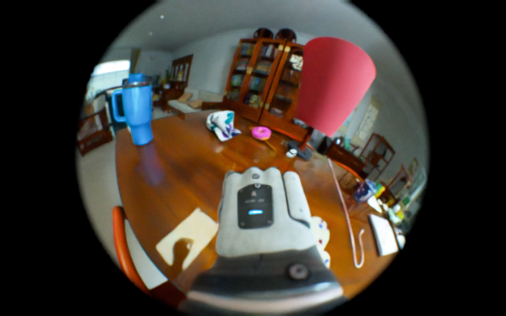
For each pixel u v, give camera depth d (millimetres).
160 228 92
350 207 254
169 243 81
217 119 371
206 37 1472
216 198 193
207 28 1055
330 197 287
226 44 1523
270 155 417
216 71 1951
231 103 1715
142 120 171
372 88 718
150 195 127
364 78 158
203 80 2217
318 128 362
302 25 635
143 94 140
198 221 138
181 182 189
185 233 109
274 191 71
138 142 189
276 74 1193
